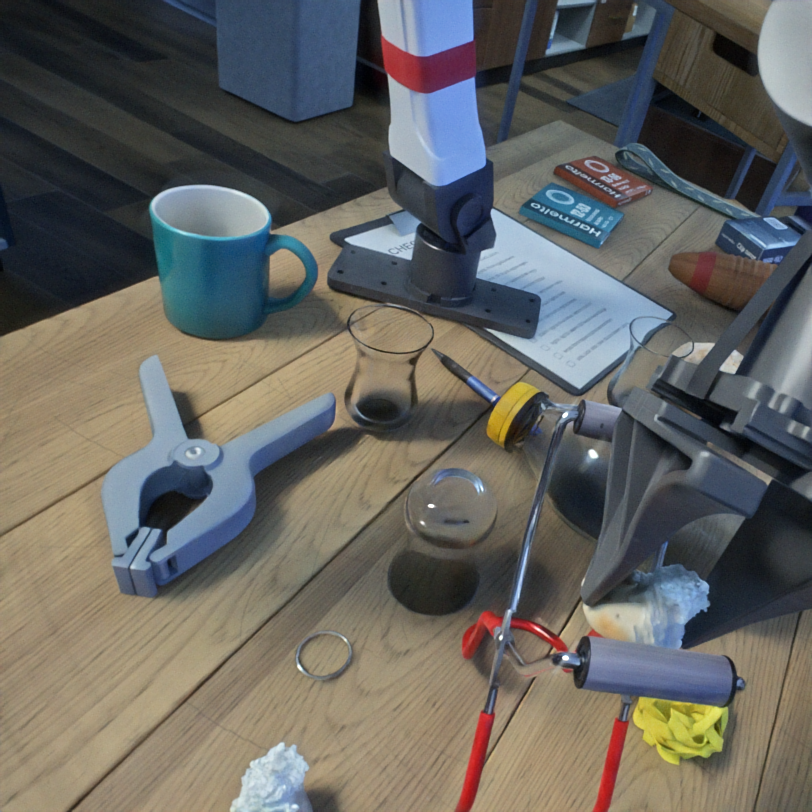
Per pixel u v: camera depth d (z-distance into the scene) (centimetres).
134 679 35.8
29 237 174.4
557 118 363.3
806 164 17.9
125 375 50.2
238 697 36.7
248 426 50.2
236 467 43.5
